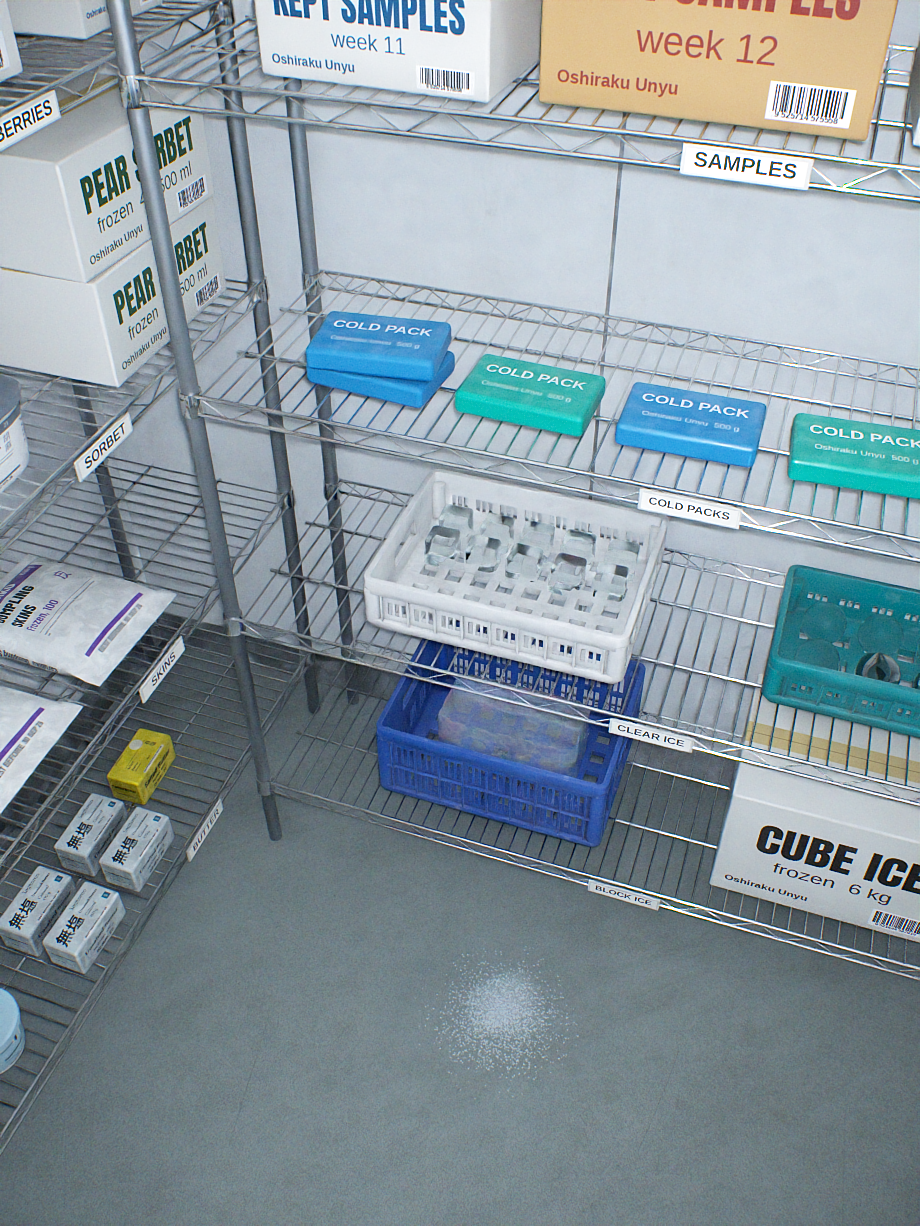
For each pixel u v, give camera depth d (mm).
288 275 1765
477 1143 1689
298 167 1596
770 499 1732
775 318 1540
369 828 2128
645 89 1058
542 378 1413
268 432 1995
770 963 1912
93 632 1620
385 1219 1607
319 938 1952
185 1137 1695
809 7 966
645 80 1052
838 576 1649
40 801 2176
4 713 1497
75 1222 1602
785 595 1617
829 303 1500
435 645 2074
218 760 2253
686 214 1488
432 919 1980
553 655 1609
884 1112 1718
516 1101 1737
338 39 1116
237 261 1780
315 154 1613
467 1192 1635
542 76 1082
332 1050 1800
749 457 1306
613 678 1589
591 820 1817
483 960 1920
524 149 1089
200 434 1491
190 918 1982
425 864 2067
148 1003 1860
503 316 1662
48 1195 1630
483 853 1903
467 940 1949
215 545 1619
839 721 1768
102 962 1917
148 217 1289
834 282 1479
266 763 1960
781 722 1767
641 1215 1610
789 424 1638
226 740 2292
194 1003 1860
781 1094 1742
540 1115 1720
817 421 1339
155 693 2391
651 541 1755
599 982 1888
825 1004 1855
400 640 2236
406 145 1558
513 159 1519
